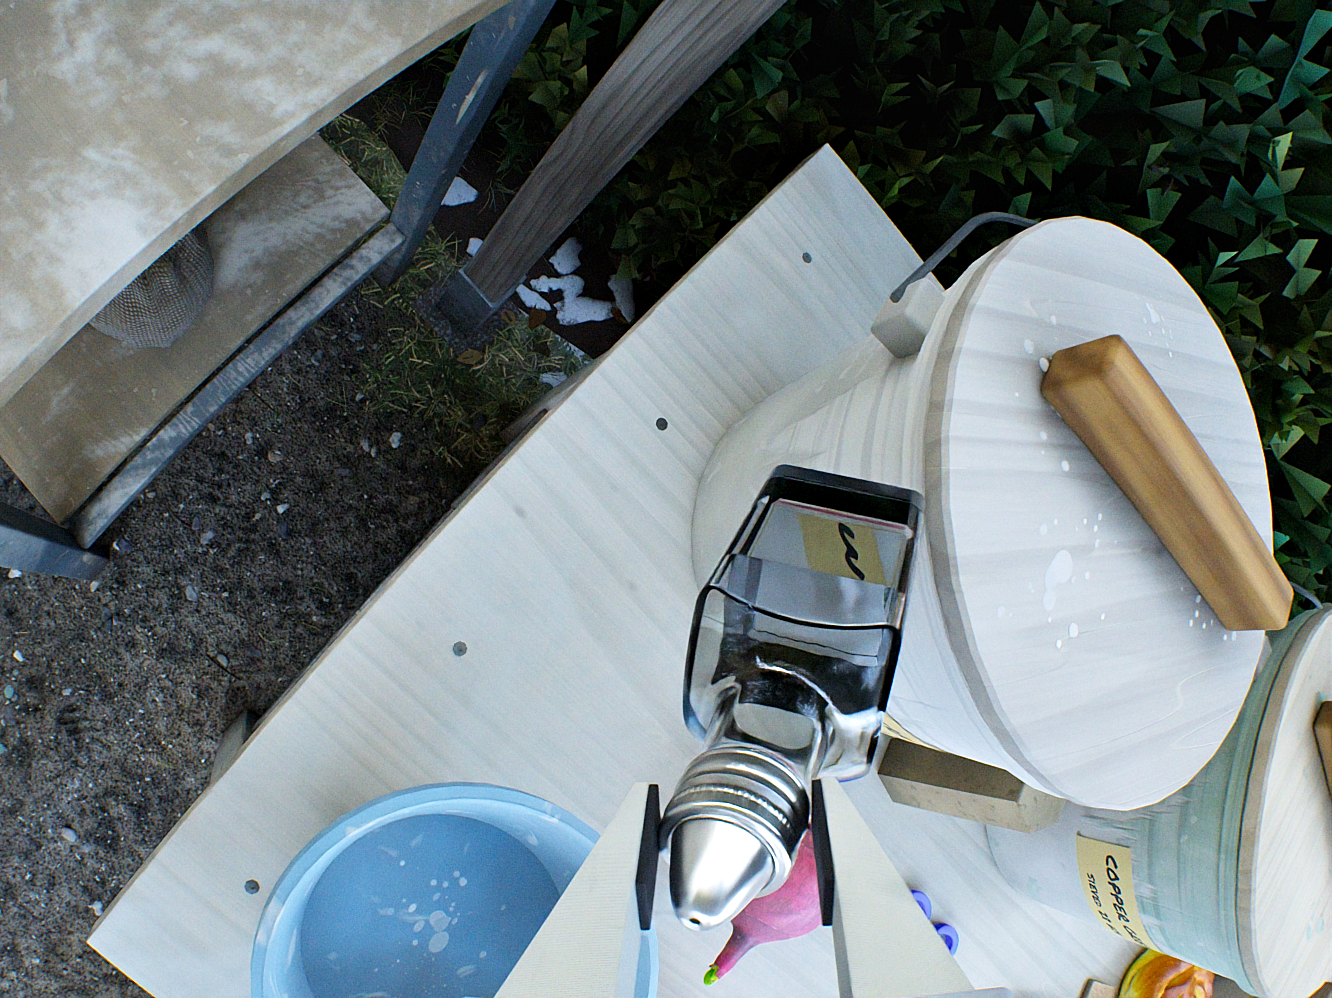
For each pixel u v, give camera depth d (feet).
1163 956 2.238
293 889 1.094
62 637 3.172
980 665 0.988
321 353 3.826
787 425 1.466
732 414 1.827
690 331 1.804
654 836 0.561
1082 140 2.411
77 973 2.971
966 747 1.201
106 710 3.226
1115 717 1.095
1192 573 1.182
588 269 4.472
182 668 3.405
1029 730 1.013
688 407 1.782
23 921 2.897
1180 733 1.170
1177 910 1.469
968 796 1.643
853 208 2.048
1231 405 1.333
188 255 2.579
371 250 3.361
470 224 4.208
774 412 1.574
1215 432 1.294
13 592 3.088
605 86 2.271
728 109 2.960
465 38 3.541
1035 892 1.947
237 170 1.260
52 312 1.107
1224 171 2.254
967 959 1.979
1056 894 1.850
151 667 3.342
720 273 1.853
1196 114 1.907
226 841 1.299
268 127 1.284
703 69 2.019
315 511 3.749
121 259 1.163
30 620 3.112
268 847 1.330
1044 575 1.049
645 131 2.327
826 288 1.978
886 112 3.279
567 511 1.644
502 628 1.564
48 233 1.108
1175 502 1.082
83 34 1.139
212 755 3.417
